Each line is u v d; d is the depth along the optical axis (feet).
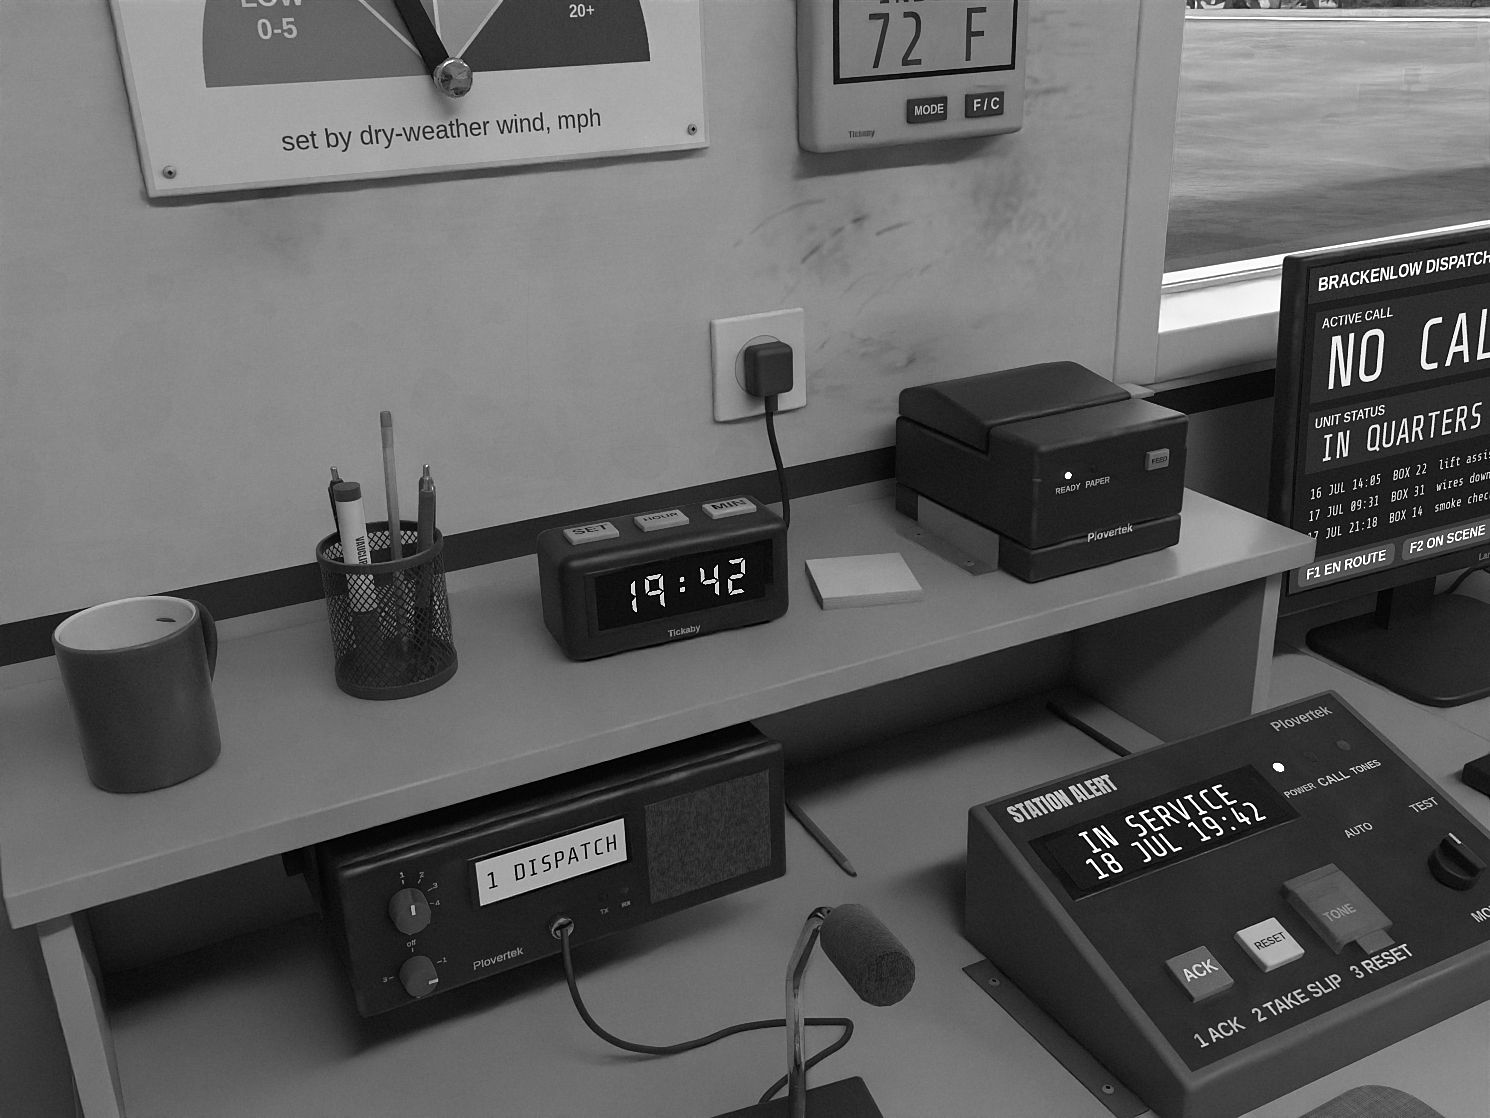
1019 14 3.802
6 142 2.945
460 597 3.664
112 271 3.109
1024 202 4.142
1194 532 3.902
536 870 3.036
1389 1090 3.049
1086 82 4.105
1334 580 4.385
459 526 3.666
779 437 4.021
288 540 3.475
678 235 3.681
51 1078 3.653
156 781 2.821
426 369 3.492
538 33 3.315
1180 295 4.998
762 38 3.613
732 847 3.264
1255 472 4.953
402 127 3.245
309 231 3.265
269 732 3.042
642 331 3.722
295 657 3.373
